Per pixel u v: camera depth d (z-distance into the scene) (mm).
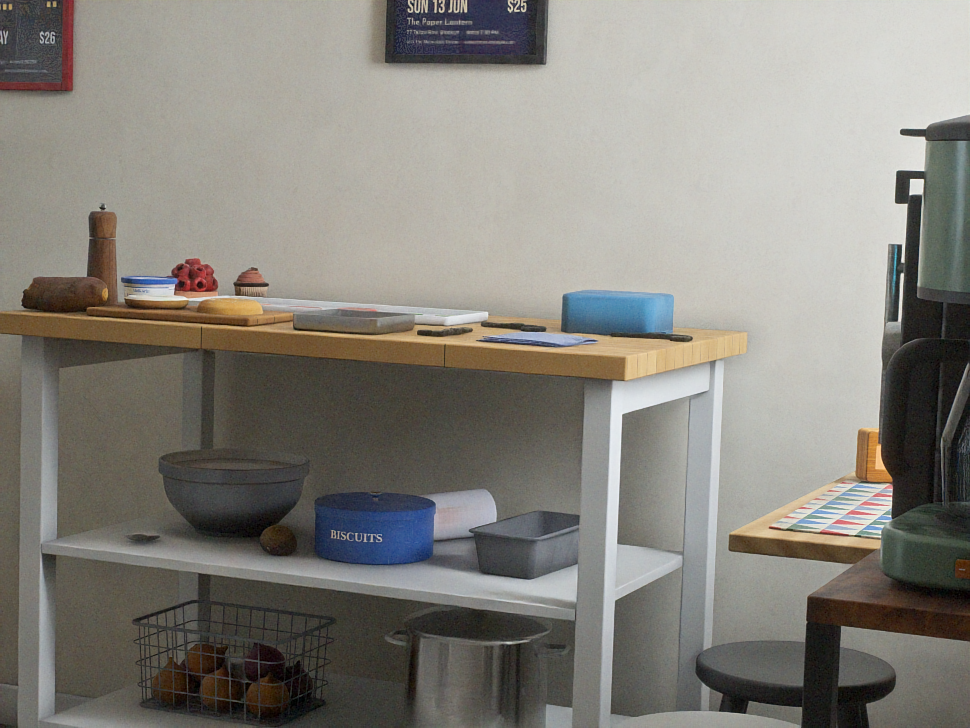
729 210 3450
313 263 3784
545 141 3578
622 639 3587
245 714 3402
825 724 1355
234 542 3416
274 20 3780
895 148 3328
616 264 3540
